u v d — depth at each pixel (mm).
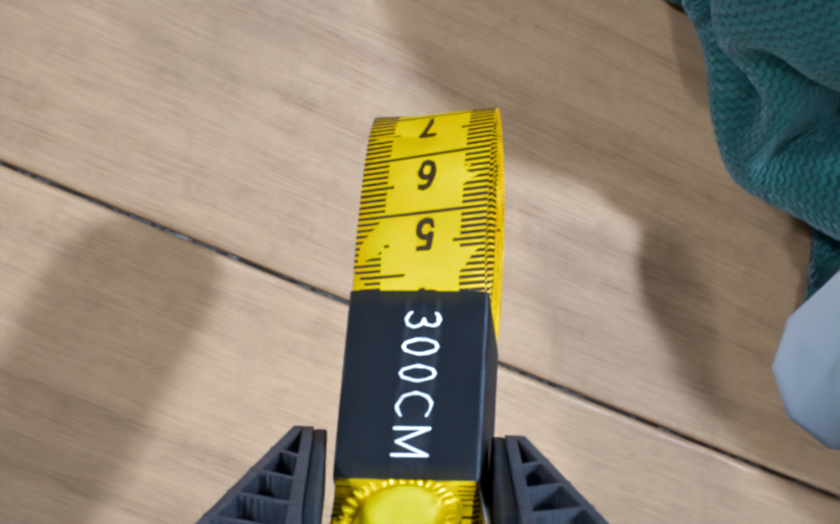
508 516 216
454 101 329
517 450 239
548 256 336
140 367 316
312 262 323
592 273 338
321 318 324
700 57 342
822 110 315
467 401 239
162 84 314
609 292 339
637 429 343
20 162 308
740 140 320
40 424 312
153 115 314
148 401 317
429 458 235
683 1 323
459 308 246
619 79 337
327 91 322
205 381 319
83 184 311
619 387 341
